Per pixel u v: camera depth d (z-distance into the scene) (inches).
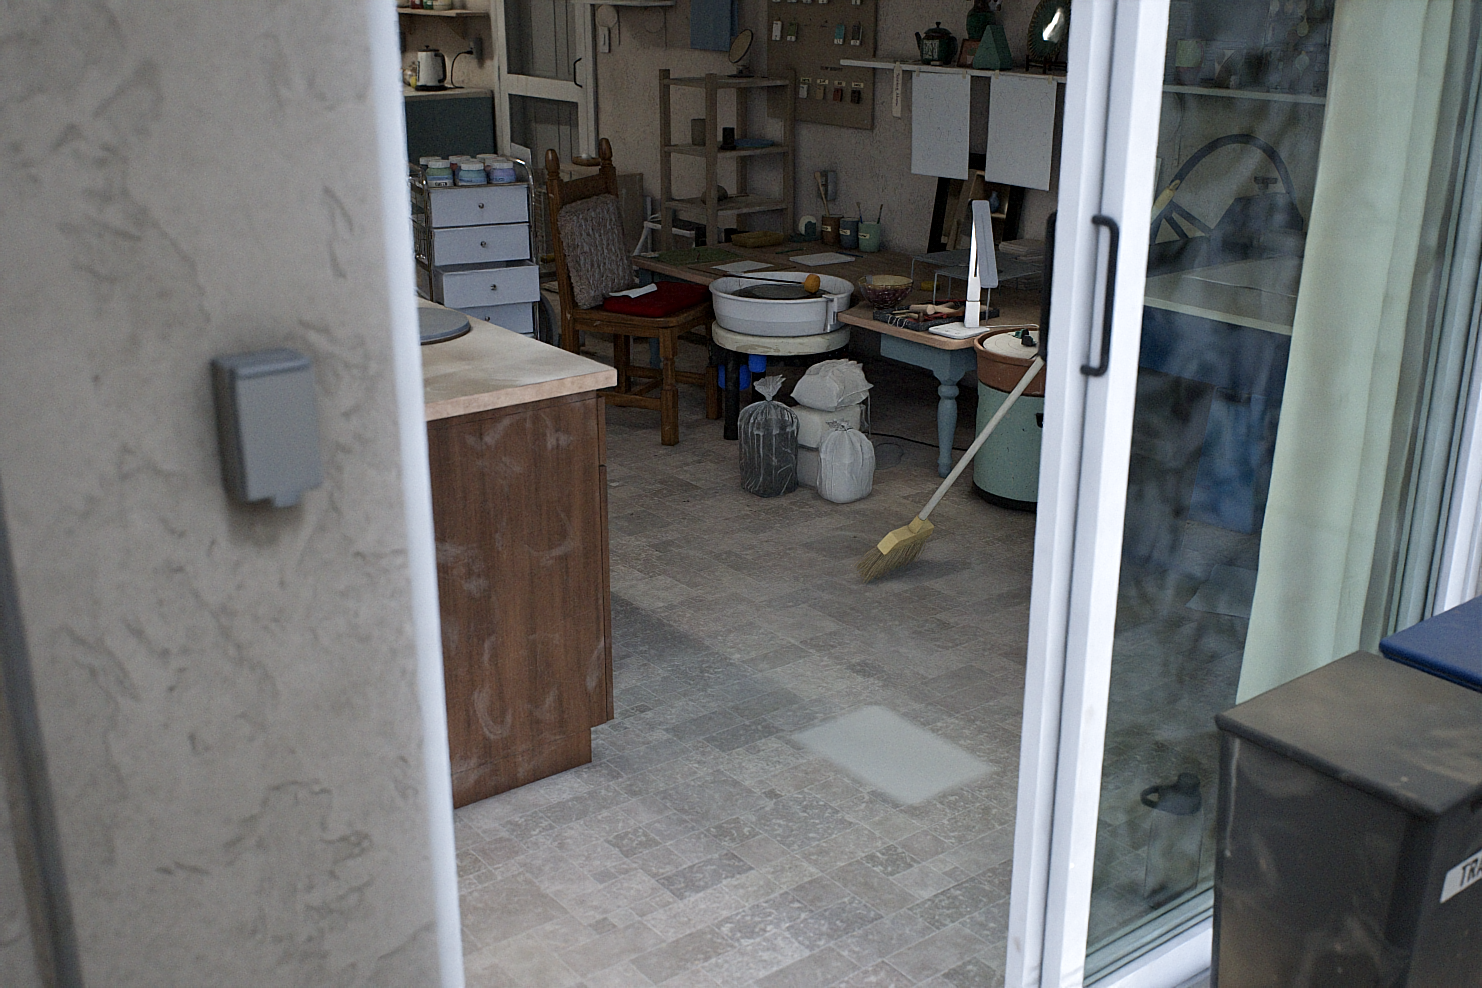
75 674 51.09
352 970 60.97
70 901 50.64
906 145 244.99
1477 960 90.97
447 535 116.46
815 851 117.96
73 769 51.91
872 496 195.08
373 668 57.91
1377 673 94.71
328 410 54.05
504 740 124.80
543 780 128.03
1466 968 90.28
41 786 48.63
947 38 226.84
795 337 208.81
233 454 51.10
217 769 55.13
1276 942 90.63
